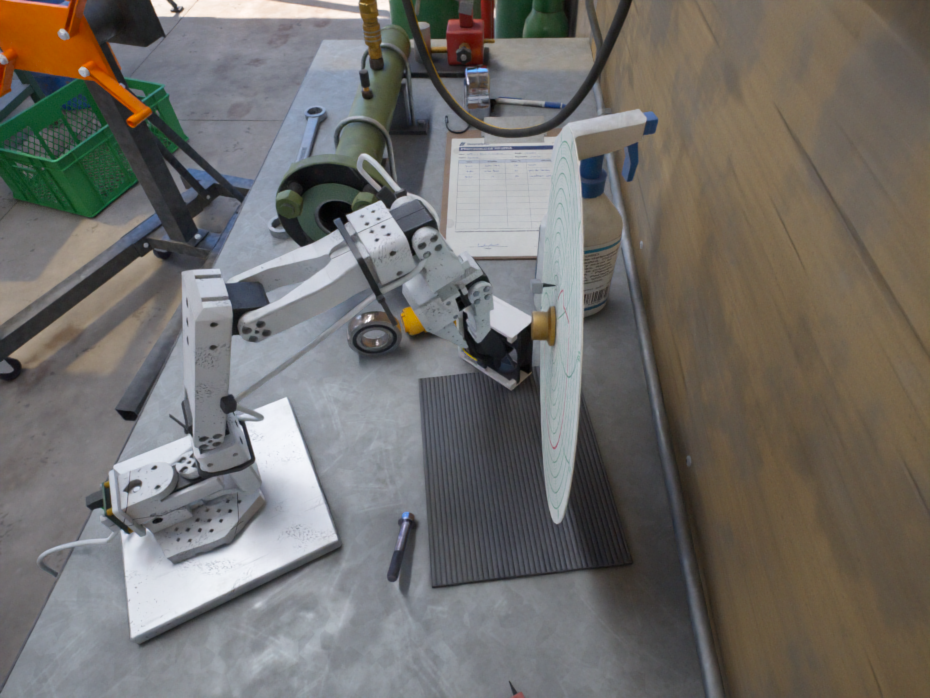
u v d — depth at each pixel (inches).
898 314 10.24
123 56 126.50
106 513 18.64
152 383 61.80
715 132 19.10
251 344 27.73
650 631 19.14
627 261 28.35
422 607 19.83
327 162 24.90
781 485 14.22
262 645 19.25
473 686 18.29
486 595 20.01
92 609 20.19
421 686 18.33
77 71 56.41
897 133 10.40
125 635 19.61
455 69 44.38
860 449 11.21
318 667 18.78
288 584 20.47
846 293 11.75
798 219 13.68
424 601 19.95
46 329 75.09
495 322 23.54
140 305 77.39
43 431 65.08
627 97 32.70
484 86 38.58
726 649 17.40
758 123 15.94
